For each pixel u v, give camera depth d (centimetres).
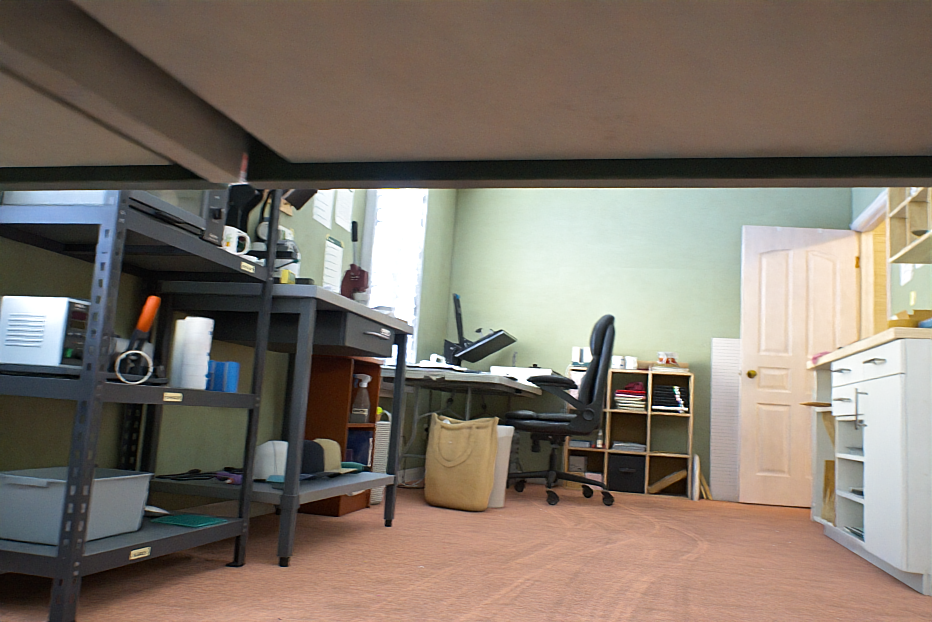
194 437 290.4
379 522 342.6
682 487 579.4
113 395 175.0
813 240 570.5
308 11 26.9
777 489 547.1
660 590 239.1
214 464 304.5
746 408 556.7
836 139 35.1
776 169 37.8
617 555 298.1
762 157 38.1
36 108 38.0
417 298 539.9
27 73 30.8
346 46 29.3
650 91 31.4
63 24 30.8
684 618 205.7
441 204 615.3
